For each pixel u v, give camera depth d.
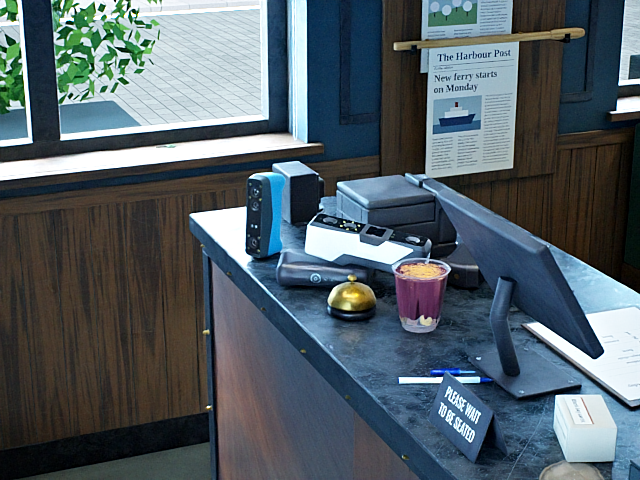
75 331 3.255
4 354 3.196
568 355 1.836
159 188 3.218
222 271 2.434
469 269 2.093
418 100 3.431
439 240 2.245
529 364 1.804
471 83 3.392
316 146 3.335
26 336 3.205
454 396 1.602
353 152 3.420
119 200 3.185
